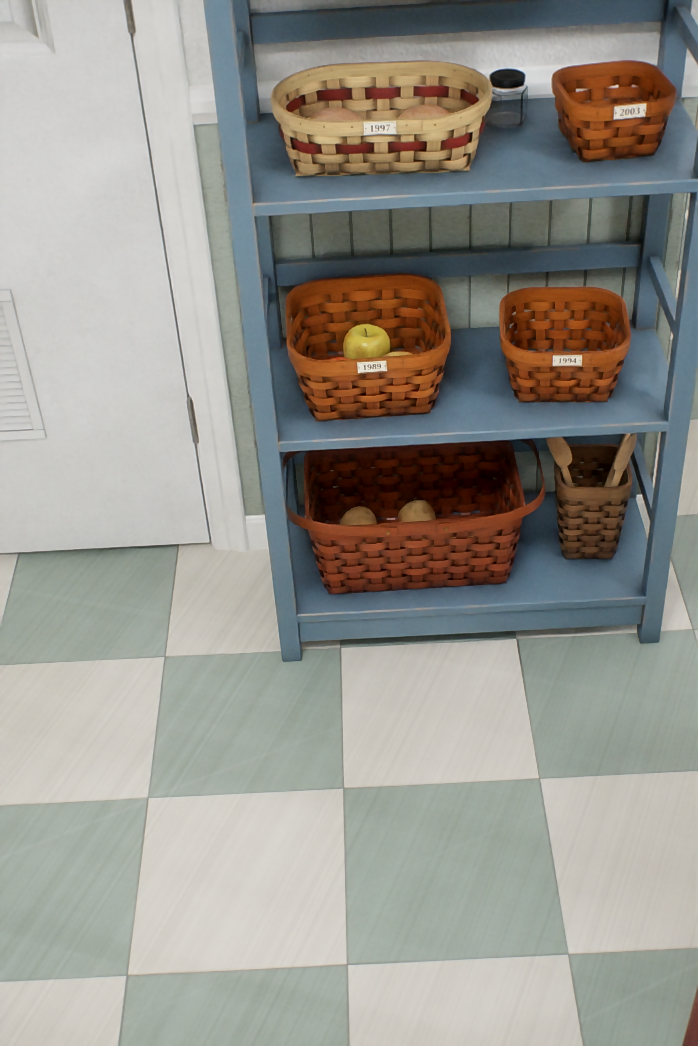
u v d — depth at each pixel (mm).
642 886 1913
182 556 2514
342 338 2152
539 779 2072
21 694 2260
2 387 2278
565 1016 1765
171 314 2201
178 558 2510
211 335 2209
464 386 2079
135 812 2057
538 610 2233
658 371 2085
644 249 2088
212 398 2296
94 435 2356
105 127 1991
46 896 1948
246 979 1830
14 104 1966
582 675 2233
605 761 2090
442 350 1943
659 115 1740
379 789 2069
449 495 2376
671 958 1823
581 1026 1754
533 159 1801
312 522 2128
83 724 2201
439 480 2358
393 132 1722
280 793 2072
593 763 2088
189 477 2421
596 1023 1756
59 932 1900
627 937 1851
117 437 2360
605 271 2170
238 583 2449
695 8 1900
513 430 1986
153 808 2061
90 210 2077
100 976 1845
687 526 2512
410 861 1964
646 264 2105
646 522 2501
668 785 2049
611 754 2100
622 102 1858
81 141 2005
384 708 2197
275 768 2111
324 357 2157
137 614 2398
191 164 2015
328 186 1768
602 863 1946
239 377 2284
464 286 2181
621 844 1970
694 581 2395
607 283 2185
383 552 2178
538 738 2133
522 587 2245
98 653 2327
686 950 1832
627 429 1989
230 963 1849
